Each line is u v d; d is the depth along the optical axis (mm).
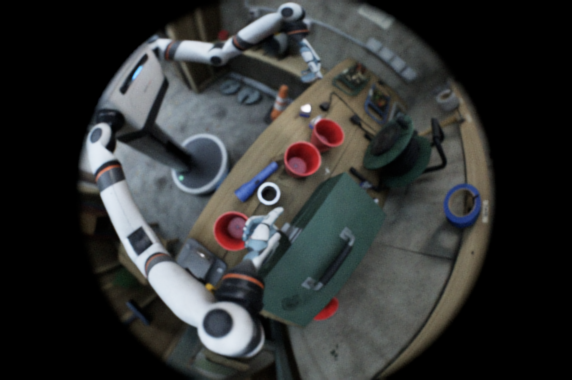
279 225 469
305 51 260
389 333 181
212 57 306
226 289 136
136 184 1097
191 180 997
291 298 288
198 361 235
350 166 536
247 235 272
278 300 283
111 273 570
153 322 592
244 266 174
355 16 332
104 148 141
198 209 1222
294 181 492
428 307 147
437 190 305
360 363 159
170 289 127
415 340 103
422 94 545
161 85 304
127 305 451
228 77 1411
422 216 328
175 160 773
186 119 1275
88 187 466
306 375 213
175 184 1200
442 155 222
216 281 399
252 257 193
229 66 1340
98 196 640
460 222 152
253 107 1416
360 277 426
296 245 304
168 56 238
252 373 328
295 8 143
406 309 197
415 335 120
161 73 274
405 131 308
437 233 245
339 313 376
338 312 383
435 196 306
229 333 85
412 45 294
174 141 736
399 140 325
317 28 553
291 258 299
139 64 146
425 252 254
